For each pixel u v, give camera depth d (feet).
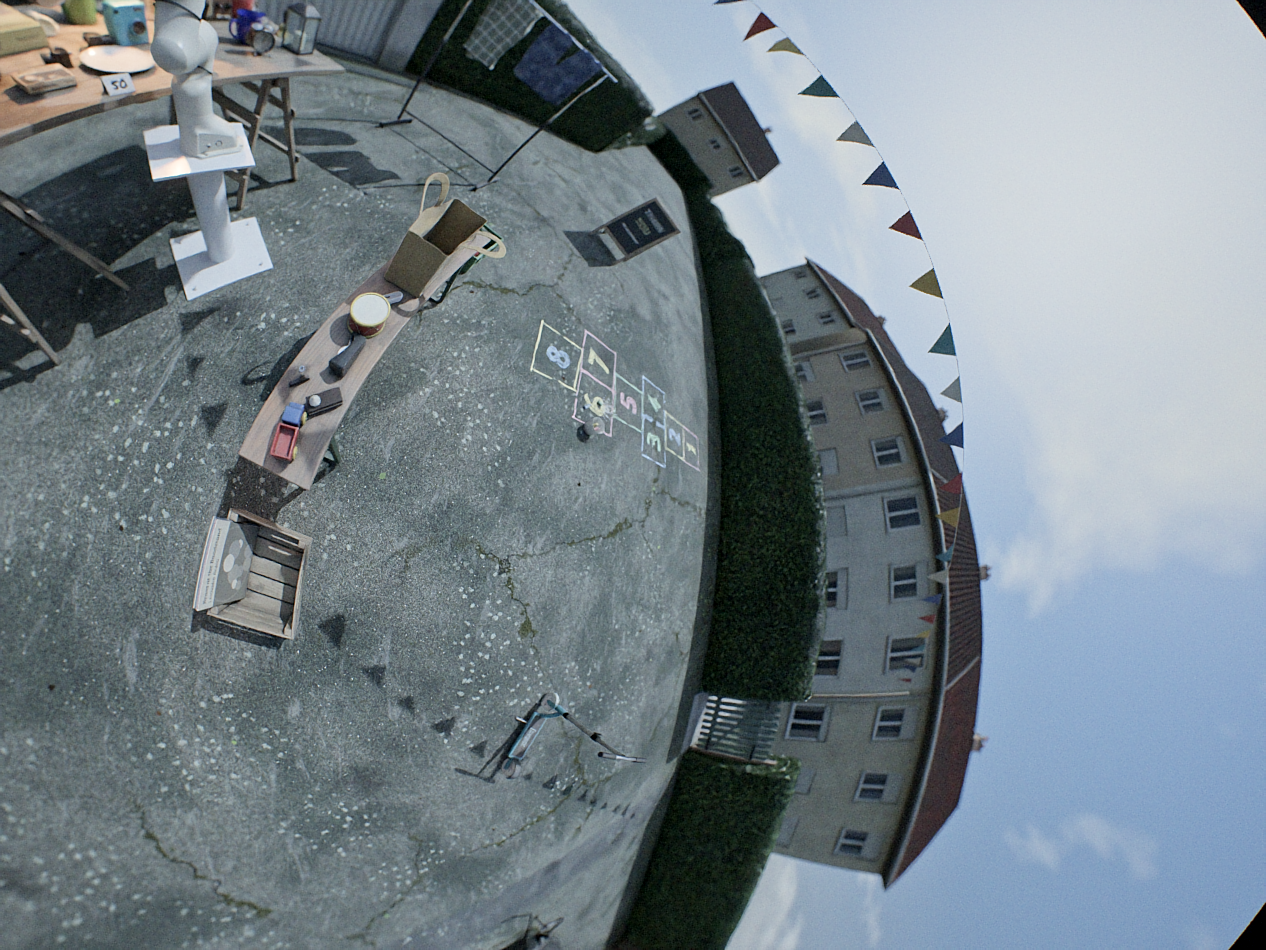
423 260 2.355
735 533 12.574
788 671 8.233
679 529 10.257
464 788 2.848
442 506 4.395
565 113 7.434
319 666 2.161
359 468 3.384
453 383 4.810
